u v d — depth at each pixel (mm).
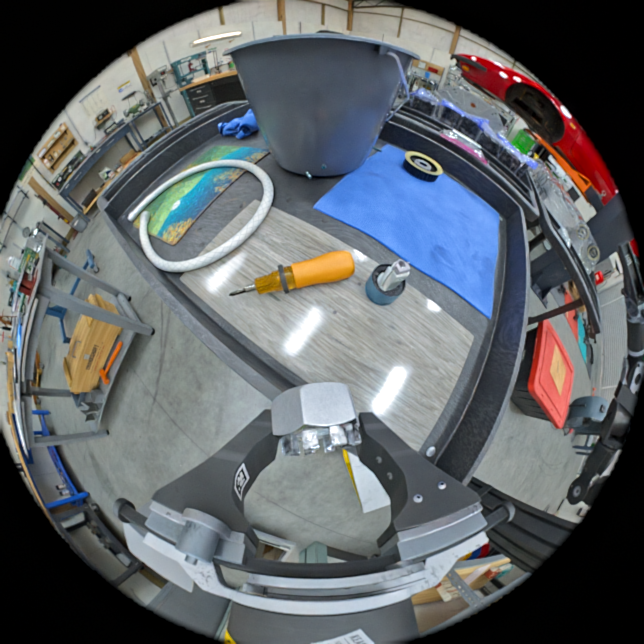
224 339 200
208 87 800
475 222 303
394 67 84
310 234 279
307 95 136
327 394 95
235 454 75
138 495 712
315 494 821
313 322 247
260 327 245
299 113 168
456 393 226
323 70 96
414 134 305
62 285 1160
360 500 433
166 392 940
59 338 985
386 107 165
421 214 297
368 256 273
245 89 139
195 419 911
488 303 257
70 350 580
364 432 98
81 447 725
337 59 78
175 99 1331
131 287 1107
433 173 300
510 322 214
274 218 287
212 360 994
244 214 291
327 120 179
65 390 624
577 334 1019
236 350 194
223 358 174
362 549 692
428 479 60
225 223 290
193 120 369
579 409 539
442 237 286
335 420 86
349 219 287
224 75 637
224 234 281
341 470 859
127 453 805
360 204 297
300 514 783
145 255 273
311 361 236
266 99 148
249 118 330
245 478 73
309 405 89
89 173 1054
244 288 234
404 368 233
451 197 318
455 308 256
